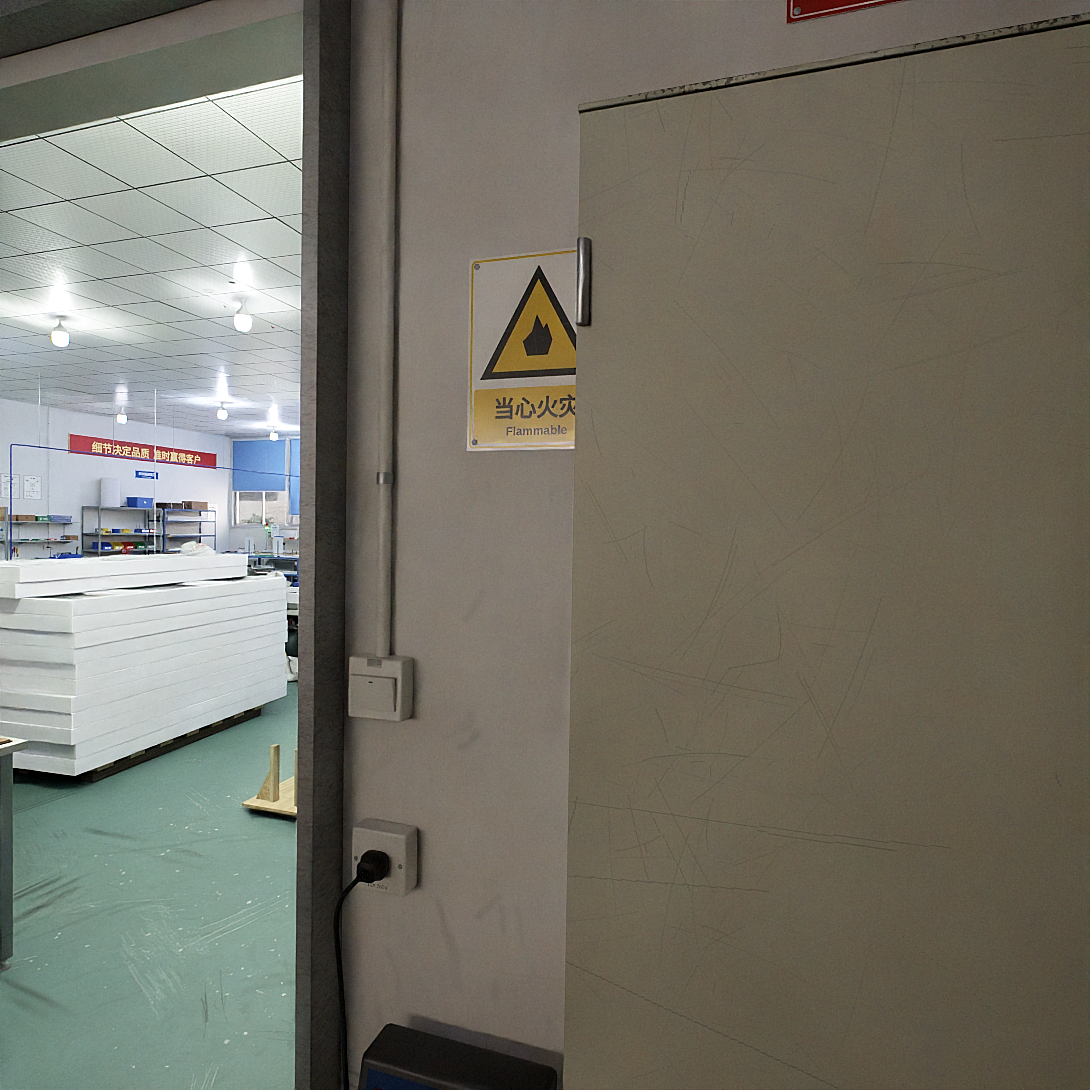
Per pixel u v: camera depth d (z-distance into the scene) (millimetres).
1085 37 325
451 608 941
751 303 374
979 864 345
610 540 401
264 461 17159
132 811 3607
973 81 340
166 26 1076
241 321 6523
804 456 367
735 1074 384
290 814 3505
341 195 960
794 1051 374
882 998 360
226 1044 2013
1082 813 331
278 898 2798
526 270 896
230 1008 2162
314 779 933
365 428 978
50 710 3829
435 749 952
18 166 4167
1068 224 329
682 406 387
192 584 5008
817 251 363
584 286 397
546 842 904
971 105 340
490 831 929
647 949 398
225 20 1041
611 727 403
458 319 930
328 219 933
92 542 13877
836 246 360
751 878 380
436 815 954
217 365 9420
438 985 957
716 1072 387
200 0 1047
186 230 5054
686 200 384
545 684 901
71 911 2680
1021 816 339
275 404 12480
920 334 349
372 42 963
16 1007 2150
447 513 940
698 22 826
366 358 975
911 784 354
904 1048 357
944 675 348
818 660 367
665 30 838
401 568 964
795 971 373
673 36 835
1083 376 328
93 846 3215
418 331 949
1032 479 335
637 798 399
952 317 345
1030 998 339
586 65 869
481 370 918
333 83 937
